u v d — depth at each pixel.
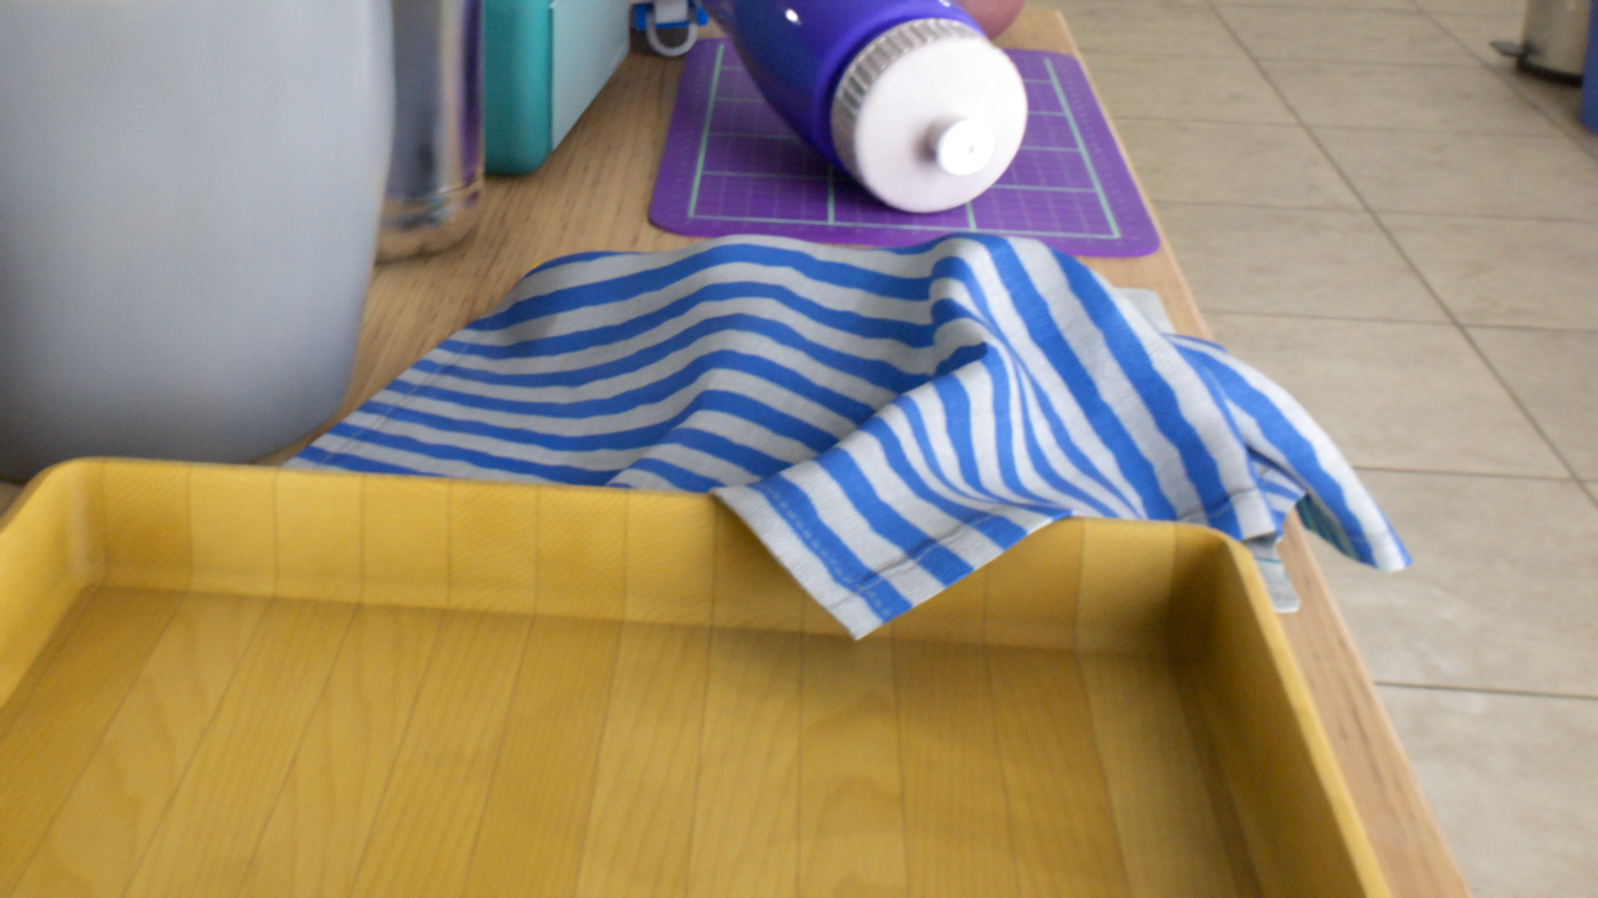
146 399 0.514
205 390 0.519
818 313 0.557
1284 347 2.658
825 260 0.572
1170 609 0.447
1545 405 2.499
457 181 0.681
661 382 0.551
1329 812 0.349
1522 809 1.720
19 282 0.497
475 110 0.684
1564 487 2.289
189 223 0.497
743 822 0.388
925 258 0.564
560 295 0.609
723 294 0.563
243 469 0.463
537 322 0.609
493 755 0.407
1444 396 2.519
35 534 0.446
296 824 0.385
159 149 0.488
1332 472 0.541
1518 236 3.080
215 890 0.366
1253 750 0.398
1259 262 2.956
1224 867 0.377
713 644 0.448
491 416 0.567
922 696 0.430
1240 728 0.410
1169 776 0.404
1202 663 0.442
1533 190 3.290
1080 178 0.776
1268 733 0.387
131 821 0.385
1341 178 3.333
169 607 0.459
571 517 0.455
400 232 0.673
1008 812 0.392
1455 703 1.871
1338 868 0.337
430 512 0.458
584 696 0.428
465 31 0.670
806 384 0.532
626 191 0.760
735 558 0.454
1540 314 2.782
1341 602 2.040
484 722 0.418
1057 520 0.446
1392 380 2.563
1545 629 1.997
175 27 0.482
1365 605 2.036
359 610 0.459
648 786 0.398
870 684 0.434
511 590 0.462
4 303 0.501
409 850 0.378
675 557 0.456
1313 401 2.499
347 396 0.574
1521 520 2.213
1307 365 2.603
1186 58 4.042
